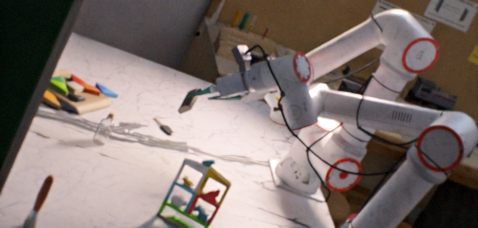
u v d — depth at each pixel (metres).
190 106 3.358
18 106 2.486
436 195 5.706
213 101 4.231
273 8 5.239
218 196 3.329
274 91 3.548
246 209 3.652
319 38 5.329
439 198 5.670
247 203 3.689
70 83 3.789
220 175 3.312
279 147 4.143
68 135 3.559
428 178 3.067
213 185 3.692
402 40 3.601
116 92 3.951
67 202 3.238
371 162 5.619
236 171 3.842
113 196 3.372
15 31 2.934
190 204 3.349
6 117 2.591
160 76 4.215
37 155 3.380
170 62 5.323
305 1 5.243
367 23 3.739
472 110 5.584
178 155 3.761
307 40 5.326
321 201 3.913
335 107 3.289
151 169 3.606
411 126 3.219
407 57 3.594
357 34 3.725
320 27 5.306
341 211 4.864
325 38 5.332
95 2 5.158
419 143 3.048
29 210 3.122
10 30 3.031
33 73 2.448
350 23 5.315
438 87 5.509
